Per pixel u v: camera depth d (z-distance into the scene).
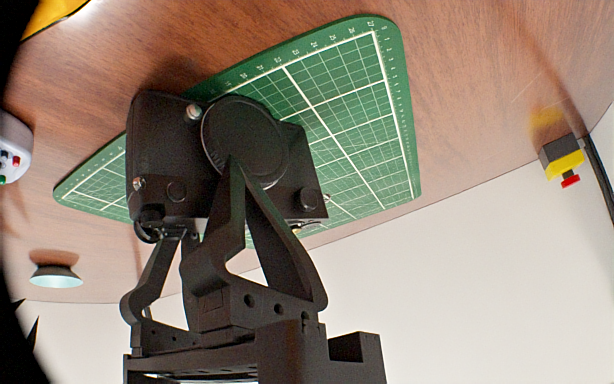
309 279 0.124
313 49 0.165
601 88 0.339
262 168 0.170
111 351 0.733
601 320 0.498
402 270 0.677
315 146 0.274
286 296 0.108
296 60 0.169
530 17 0.182
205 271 0.090
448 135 0.347
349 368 0.078
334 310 0.715
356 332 0.089
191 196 0.142
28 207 0.179
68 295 0.560
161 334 0.129
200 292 0.095
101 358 0.681
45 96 0.106
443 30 0.181
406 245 0.684
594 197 0.552
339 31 0.158
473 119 0.325
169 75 0.146
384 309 0.675
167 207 0.130
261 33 0.145
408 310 0.657
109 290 0.613
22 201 0.167
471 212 0.647
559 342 0.526
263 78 0.174
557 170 0.502
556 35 0.208
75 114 0.132
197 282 0.093
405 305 0.661
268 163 0.175
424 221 0.679
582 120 0.451
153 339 0.124
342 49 0.172
